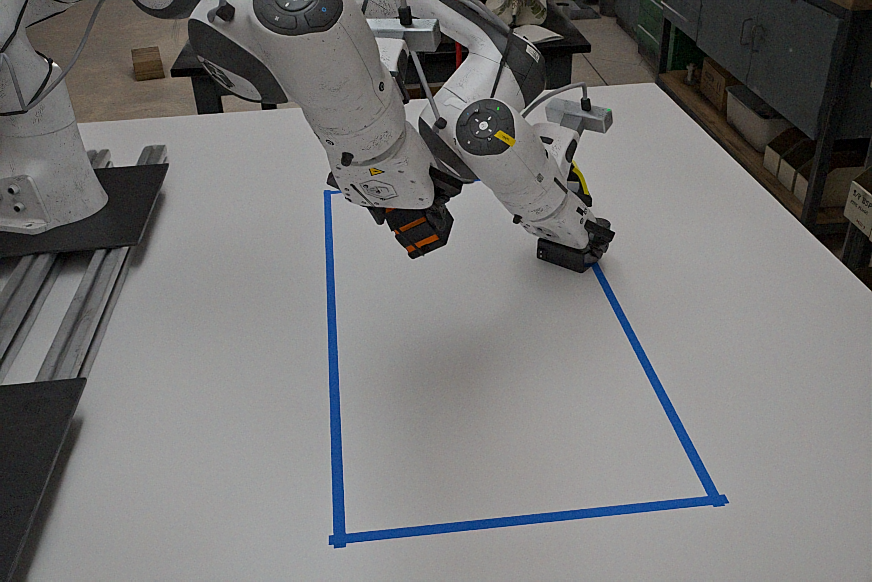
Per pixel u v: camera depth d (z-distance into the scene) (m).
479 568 0.779
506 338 1.086
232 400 0.997
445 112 1.012
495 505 0.844
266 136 1.706
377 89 0.735
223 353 1.078
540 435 0.929
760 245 1.268
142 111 4.482
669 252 1.259
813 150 3.156
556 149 1.069
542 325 1.108
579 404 0.971
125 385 1.028
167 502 0.862
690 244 1.277
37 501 0.806
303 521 0.834
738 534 0.803
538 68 1.027
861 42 2.635
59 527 0.838
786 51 2.941
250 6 0.660
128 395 1.012
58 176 1.273
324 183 1.506
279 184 1.508
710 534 0.804
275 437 0.940
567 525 0.819
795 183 3.075
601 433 0.928
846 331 1.075
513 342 1.078
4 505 0.802
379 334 1.103
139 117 4.405
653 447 0.907
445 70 2.285
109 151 1.572
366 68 0.701
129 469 0.904
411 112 1.796
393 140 0.787
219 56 0.712
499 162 0.956
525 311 1.137
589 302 1.151
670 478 0.868
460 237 1.319
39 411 0.919
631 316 1.119
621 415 0.953
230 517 0.842
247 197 1.467
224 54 0.709
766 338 1.068
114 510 0.855
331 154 0.799
